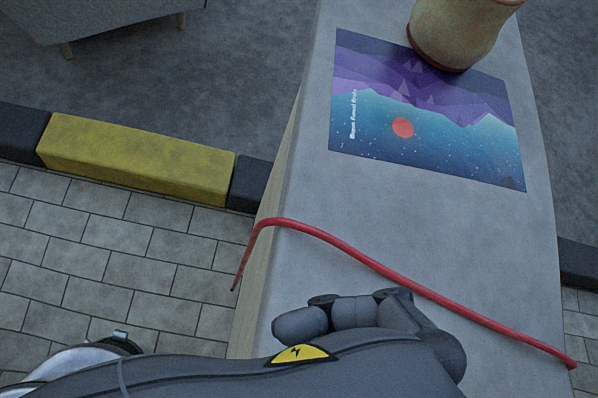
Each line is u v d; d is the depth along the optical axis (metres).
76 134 1.022
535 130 0.321
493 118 0.311
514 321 0.247
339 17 0.311
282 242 0.231
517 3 0.244
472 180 0.281
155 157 1.052
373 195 0.257
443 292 0.243
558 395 0.235
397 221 0.254
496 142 0.301
